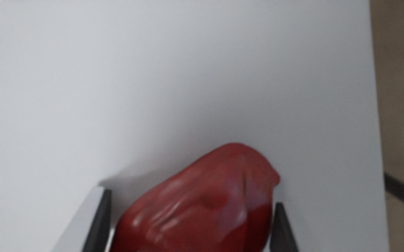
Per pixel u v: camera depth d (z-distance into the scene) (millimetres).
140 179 151
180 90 144
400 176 1020
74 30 135
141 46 139
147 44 139
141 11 136
